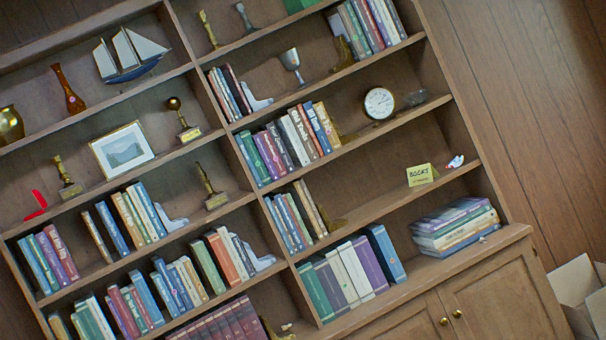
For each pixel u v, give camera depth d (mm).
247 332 3597
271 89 3842
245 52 3809
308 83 3716
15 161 3581
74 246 3649
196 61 3493
